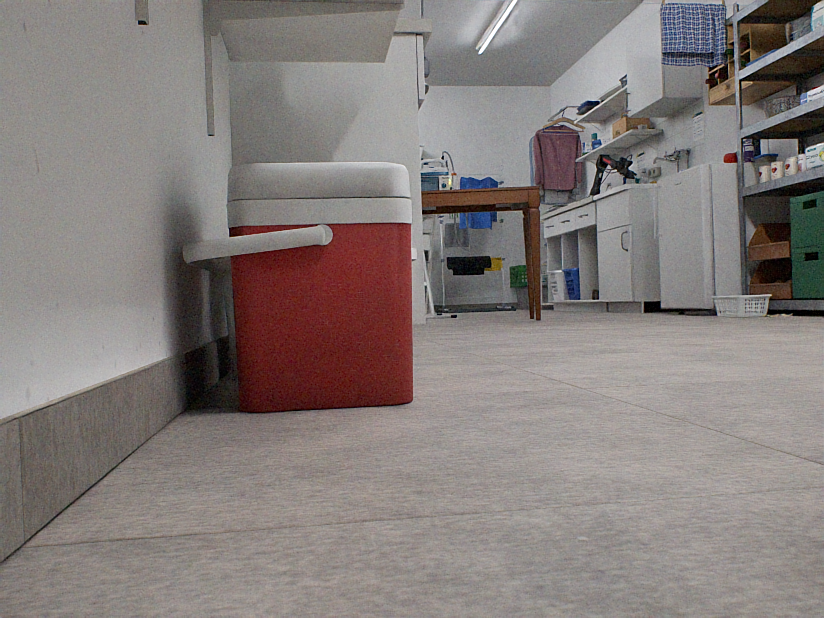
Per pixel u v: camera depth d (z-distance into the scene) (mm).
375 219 1036
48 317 557
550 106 8616
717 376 1265
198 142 1367
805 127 4119
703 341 2142
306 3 1529
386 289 1042
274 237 1005
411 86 2030
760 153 4514
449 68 7816
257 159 1975
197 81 1383
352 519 508
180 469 685
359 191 1034
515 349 2084
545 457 681
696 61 4516
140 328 854
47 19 579
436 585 385
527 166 8582
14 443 462
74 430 578
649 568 398
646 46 5493
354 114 2009
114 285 748
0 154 481
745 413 881
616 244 5474
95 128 701
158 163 992
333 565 419
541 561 414
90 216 674
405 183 1056
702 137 5340
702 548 426
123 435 723
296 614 355
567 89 8046
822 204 3502
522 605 356
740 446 698
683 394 1062
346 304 1035
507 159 8550
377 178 1038
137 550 458
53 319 568
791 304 3766
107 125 743
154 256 945
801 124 4040
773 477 580
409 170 2030
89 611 367
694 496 537
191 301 1222
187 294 1185
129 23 854
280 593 382
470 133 8489
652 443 726
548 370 1467
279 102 1982
